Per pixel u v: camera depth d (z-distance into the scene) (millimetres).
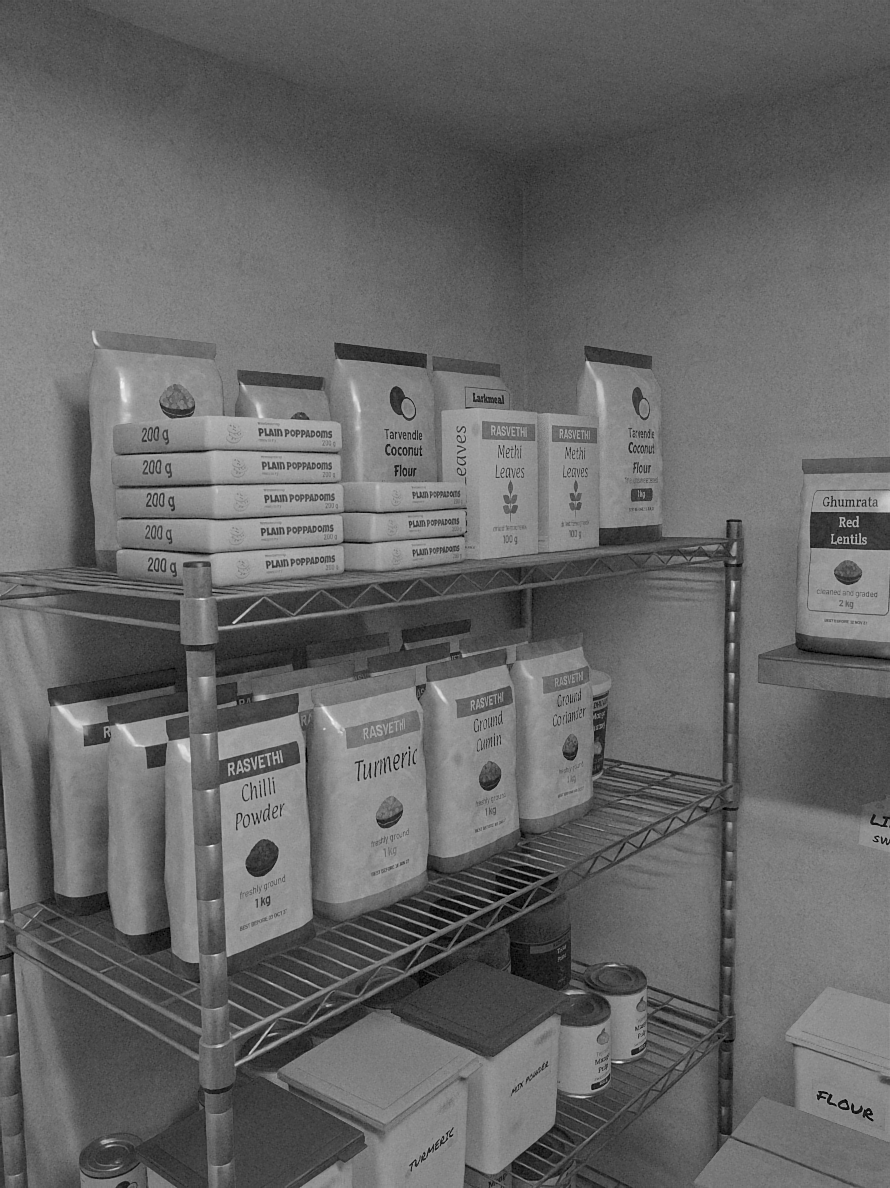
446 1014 1387
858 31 1367
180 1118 1469
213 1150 937
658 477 1598
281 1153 1103
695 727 1797
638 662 1860
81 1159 1228
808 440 1621
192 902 1025
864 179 1531
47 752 1284
